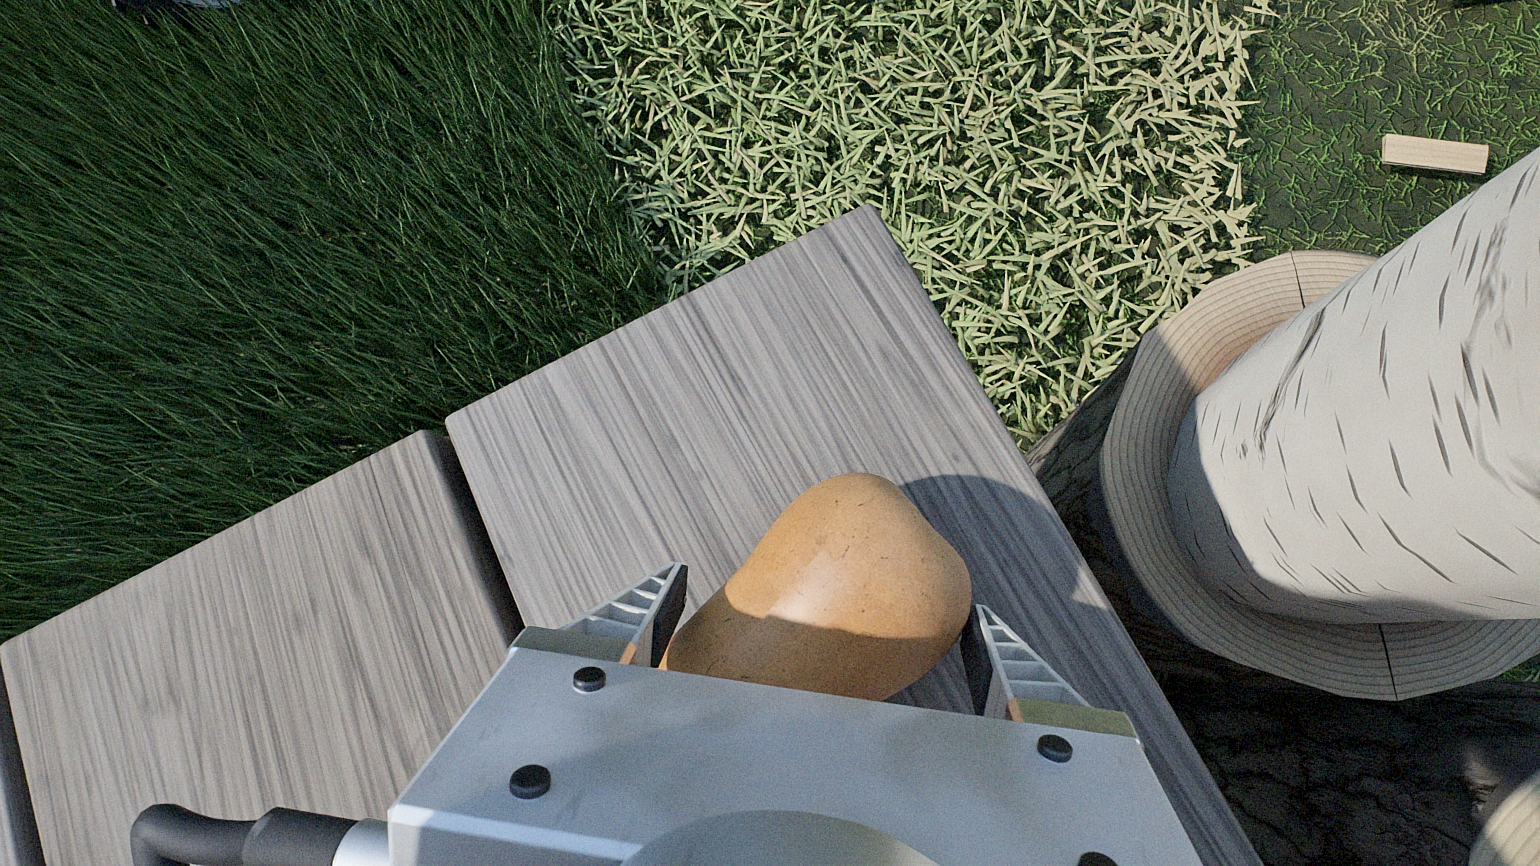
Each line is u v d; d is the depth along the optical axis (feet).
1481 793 1.175
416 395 2.630
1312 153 2.884
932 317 0.864
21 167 2.965
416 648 0.838
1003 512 0.810
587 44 3.298
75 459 2.865
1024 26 2.961
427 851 0.369
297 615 0.859
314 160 3.029
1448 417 0.693
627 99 3.050
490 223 2.841
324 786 0.815
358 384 2.719
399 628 0.844
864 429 0.844
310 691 0.839
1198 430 1.230
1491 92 2.870
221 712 0.843
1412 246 0.807
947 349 0.854
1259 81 2.968
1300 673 1.213
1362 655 1.212
